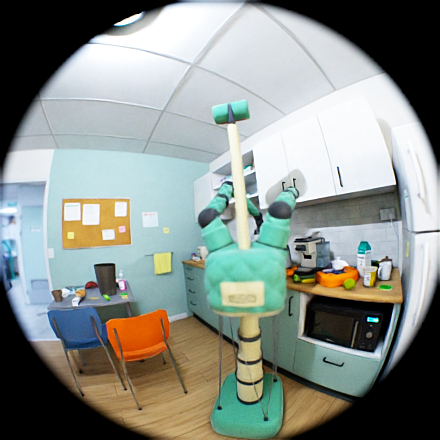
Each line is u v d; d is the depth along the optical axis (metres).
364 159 0.763
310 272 1.084
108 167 1.858
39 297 1.986
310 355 0.813
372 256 0.960
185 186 2.518
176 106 1.326
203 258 2.367
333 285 0.804
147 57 0.727
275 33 0.591
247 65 0.900
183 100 1.257
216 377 1.095
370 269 0.664
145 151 2.103
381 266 0.700
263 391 0.753
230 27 0.571
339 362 0.643
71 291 1.265
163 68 0.860
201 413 0.701
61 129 1.129
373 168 0.723
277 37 0.621
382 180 0.686
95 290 1.412
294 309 0.955
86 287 1.404
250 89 1.166
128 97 1.072
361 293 0.630
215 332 1.871
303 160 1.127
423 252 0.324
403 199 0.567
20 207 1.890
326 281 0.835
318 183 1.048
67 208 1.519
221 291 0.634
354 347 0.610
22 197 1.924
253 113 1.515
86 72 0.656
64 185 1.505
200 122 1.633
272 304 0.583
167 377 1.073
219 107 0.788
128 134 1.623
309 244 1.089
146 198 2.154
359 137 0.761
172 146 2.088
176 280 2.304
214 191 2.197
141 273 2.026
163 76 0.939
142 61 0.750
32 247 2.043
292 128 1.167
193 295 2.166
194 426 0.580
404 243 0.643
